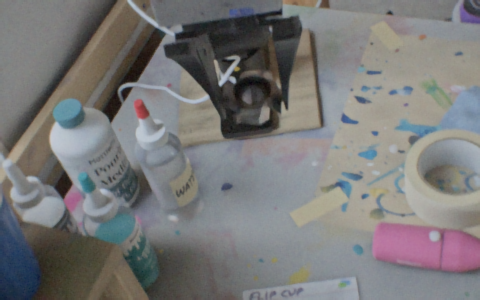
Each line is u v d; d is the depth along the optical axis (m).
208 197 0.898
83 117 0.809
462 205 0.768
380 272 0.789
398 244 0.761
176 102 1.015
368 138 0.911
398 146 0.894
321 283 0.792
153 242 0.870
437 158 0.850
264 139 0.942
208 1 0.499
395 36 1.018
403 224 0.777
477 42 0.982
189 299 0.812
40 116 0.945
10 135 0.935
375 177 0.871
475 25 1.004
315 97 0.959
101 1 1.070
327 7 1.795
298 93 0.970
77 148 0.809
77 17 1.023
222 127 0.942
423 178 0.857
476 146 0.814
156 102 1.023
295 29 0.545
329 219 0.845
